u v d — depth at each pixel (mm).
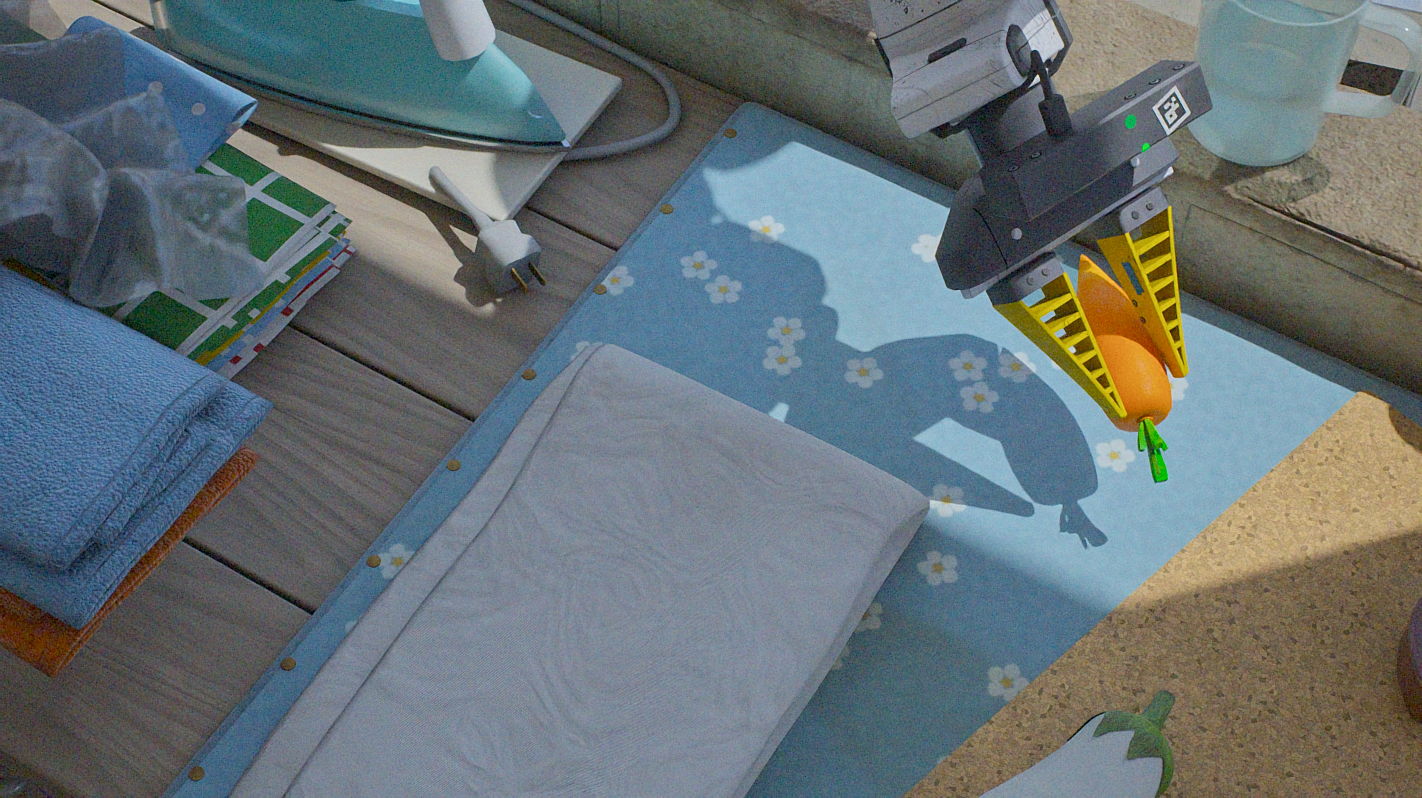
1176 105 1064
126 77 1315
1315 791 1086
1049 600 1155
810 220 1314
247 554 1184
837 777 1093
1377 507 1187
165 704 1129
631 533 1162
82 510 1047
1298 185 1225
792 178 1335
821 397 1235
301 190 1294
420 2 1280
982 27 1057
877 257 1297
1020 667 1130
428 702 1102
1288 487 1195
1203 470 1205
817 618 1108
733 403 1206
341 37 1318
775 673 1087
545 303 1288
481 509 1178
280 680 1126
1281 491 1194
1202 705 1115
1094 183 1112
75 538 1040
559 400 1215
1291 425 1223
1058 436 1219
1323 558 1168
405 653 1120
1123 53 1287
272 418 1239
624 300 1277
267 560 1182
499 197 1315
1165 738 1103
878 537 1147
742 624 1105
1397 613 1147
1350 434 1217
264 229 1267
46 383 1087
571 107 1360
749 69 1374
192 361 1141
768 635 1100
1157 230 1147
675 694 1084
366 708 1101
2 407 1077
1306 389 1238
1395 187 1223
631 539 1160
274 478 1214
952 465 1207
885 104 1327
